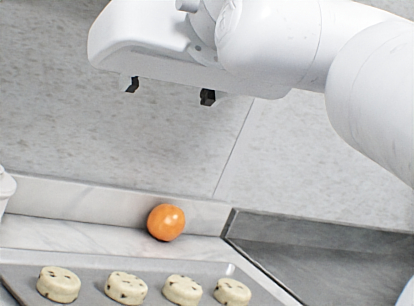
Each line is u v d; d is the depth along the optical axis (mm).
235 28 671
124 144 1641
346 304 1761
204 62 829
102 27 826
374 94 517
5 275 1304
